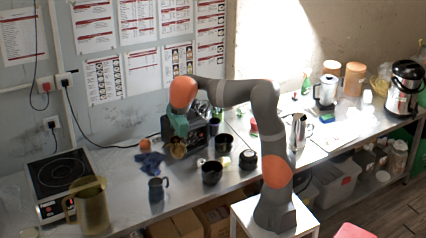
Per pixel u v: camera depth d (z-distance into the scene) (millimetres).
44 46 2209
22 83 2205
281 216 2256
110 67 2516
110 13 2385
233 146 2733
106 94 2569
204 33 2863
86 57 2393
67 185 2116
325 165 3228
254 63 3118
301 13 3378
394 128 3313
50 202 2017
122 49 2523
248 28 2950
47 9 2147
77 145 2570
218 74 3082
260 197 2333
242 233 2843
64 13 2214
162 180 2279
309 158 2806
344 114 3323
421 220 3554
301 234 2356
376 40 4162
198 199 2345
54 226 2006
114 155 2518
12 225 1955
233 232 2508
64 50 2292
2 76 2119
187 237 2451
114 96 2610
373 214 3531
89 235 2006
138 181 2375
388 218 3518
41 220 1963
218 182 2482
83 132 2564
